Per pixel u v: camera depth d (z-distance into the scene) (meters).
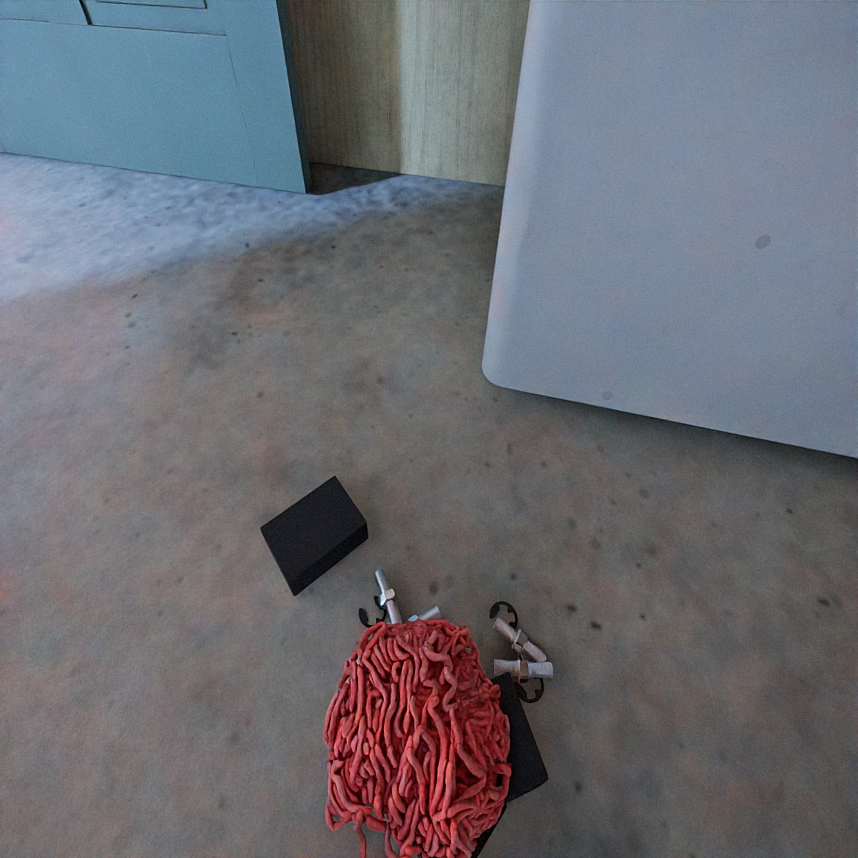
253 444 0.600
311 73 0.942
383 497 0.552
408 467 0.576
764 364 0.478
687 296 0.453
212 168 0.983
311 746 0.407
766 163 0.366
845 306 0.421
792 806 0.379
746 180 0.377
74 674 0.443
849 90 0.326
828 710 0.418
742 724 0.413
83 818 0.379
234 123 0.906
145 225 0.917
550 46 0.355
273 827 0.375
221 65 0.842
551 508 0.541
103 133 0.995
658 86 0.353
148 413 0.632
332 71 0.929
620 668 0.440
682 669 0.439
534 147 0.403
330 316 0.748
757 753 0.400
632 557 0.505
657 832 0.370
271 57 0.811
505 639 0.457
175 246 0.872
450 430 0.610
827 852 0.362
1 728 0.417
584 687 0.431
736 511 0.536
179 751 0.405
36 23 0.879
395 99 0.933
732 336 0.468
